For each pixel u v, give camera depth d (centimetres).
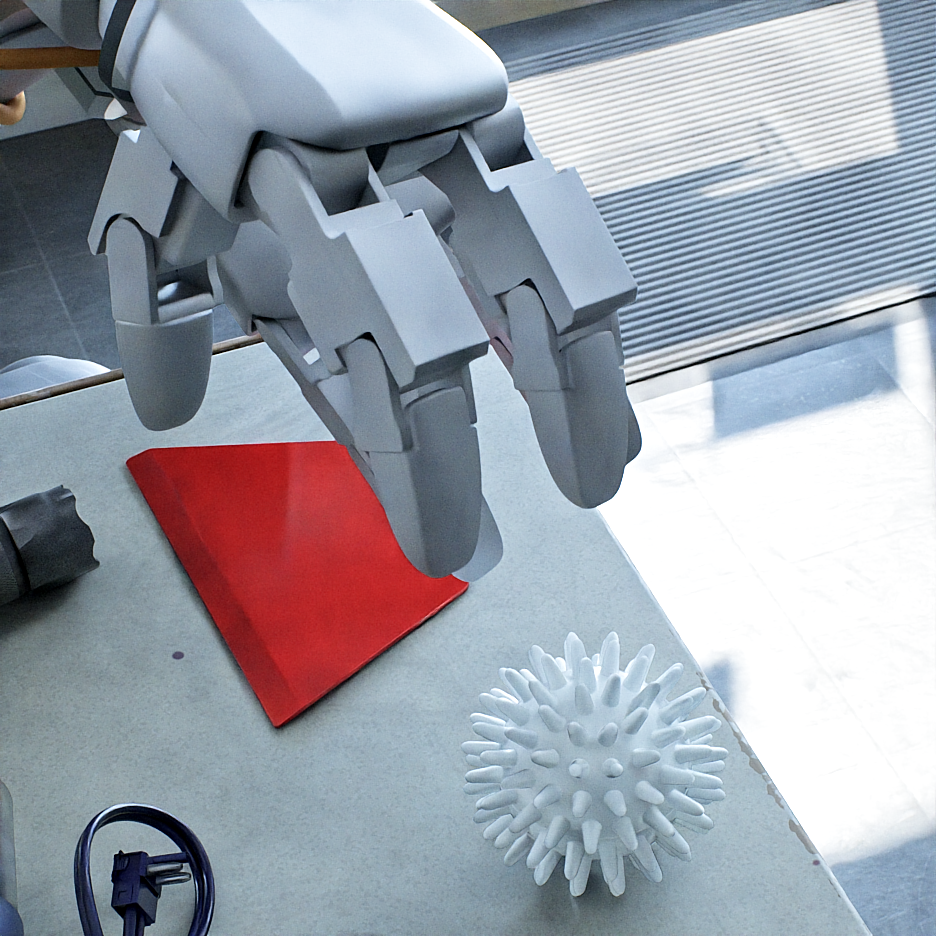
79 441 90.6
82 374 114.2
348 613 82.7
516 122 58.2
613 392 58.4
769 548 205.9
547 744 70.0
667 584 203.2
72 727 79.8
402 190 72.6
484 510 74.1
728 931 72.4
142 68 55.4
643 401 221.1
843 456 214.3
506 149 58.3
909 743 188.9
